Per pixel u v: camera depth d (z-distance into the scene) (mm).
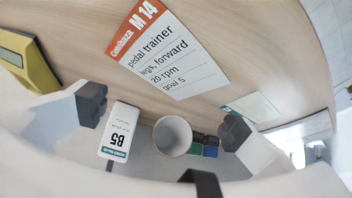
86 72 197
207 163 477
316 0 338
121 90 237
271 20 78
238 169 529
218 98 205
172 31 109
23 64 115
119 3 90
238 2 75
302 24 67
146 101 262
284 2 60
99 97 53
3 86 216
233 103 208
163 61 148
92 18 103
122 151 238
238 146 64
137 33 116
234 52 120
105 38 128
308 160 1117
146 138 421
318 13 395
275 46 98
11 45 91
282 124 256
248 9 78
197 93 197
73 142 311
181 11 93
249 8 76
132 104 289
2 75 219
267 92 165
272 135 303
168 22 101
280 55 105
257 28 90
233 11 83
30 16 84
